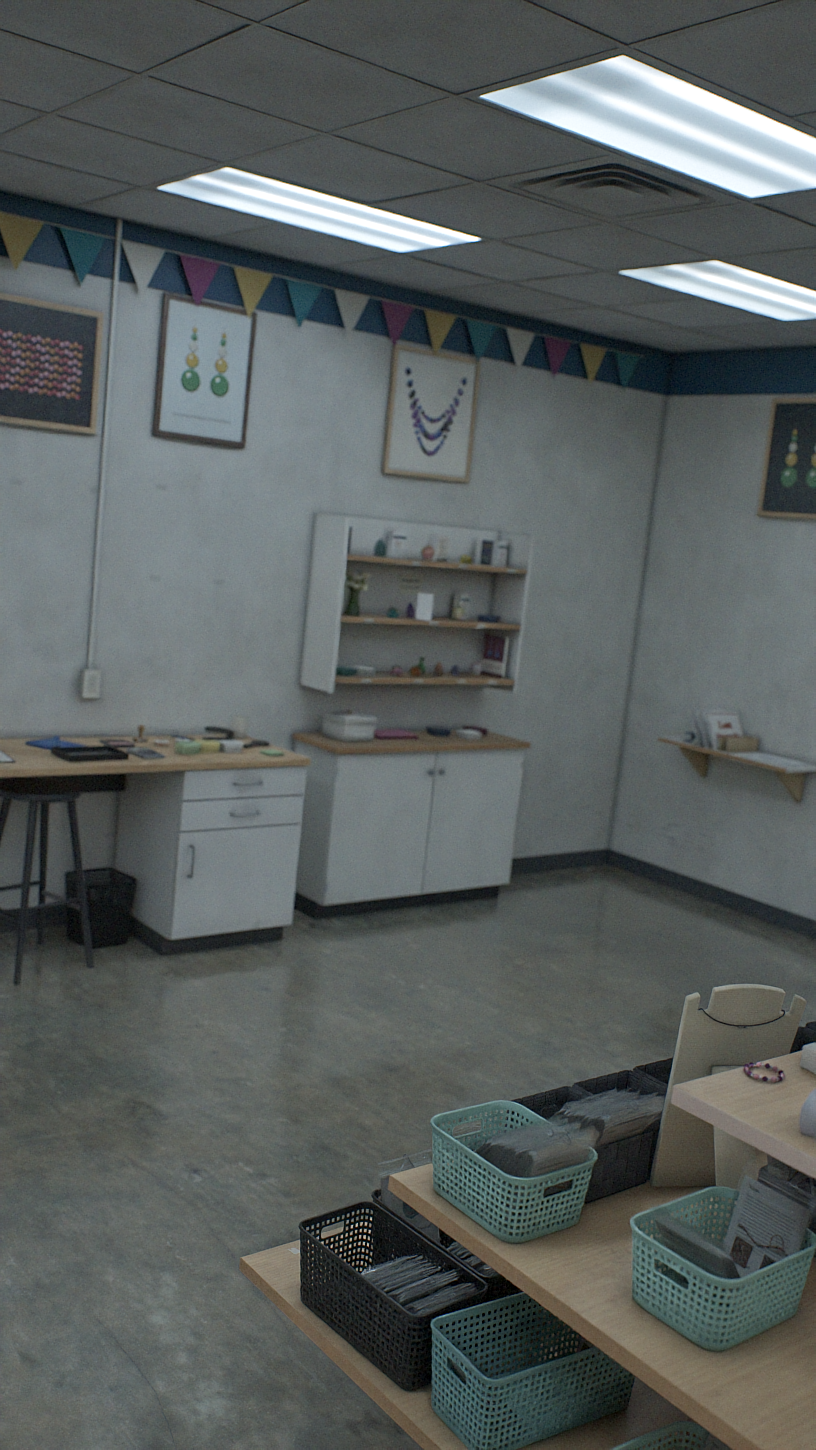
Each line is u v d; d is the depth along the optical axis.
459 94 3.486
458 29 3.039
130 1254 3.427
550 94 3.437
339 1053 4.845
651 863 7.819
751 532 7.232
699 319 6.485
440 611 6.931
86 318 5.494
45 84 3.768
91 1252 3.418
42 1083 4.354
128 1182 3.784
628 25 2.915
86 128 4.197
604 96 3.410
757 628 7.208
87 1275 3.316
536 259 5.483
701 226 4.638
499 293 6.345
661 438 7.725
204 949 5.804
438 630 6.945
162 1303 3.233
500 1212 2.010
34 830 5.203
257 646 6.303
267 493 6.187
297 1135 4.175
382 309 6.393
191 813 5.560
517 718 7.426
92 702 5.836
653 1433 2.007
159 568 5.918
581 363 7.242
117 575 5.801
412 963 5.918
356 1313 2.307
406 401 6.556
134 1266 3.376
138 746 5.737
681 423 7.607
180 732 6.132
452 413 6.744
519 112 3.595
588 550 7.530
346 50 3.253
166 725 6.081
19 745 5.491
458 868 6.833
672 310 6.318
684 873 7.626
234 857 5.731
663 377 7.649
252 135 4.079
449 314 6.602
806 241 4.699
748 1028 2.150
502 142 3.881
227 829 5.684
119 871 5.854
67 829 5.872
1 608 5.511
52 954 5.562
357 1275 2.287
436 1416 2.168
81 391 5.537
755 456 7.206
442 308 6.608
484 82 3.383
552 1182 2.021
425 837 6.657
